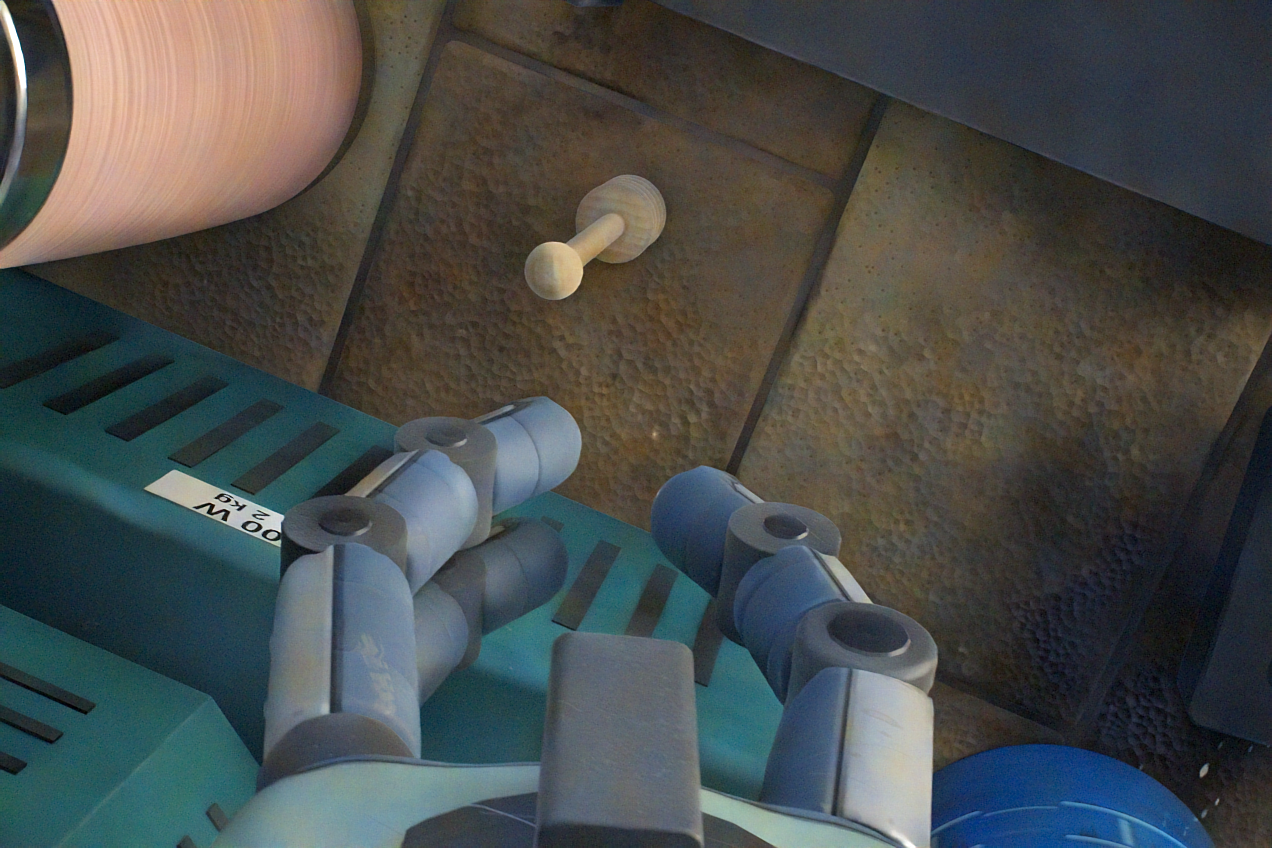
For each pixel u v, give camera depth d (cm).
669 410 47.8
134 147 34.0
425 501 25.5
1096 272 45.0
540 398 29.1
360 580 22.9
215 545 37.1
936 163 45.1
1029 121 40.8
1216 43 39.7
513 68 46.5
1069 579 47.0
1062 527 46.7
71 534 37.6
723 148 46.2
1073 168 40.9
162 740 34.7
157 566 37.4
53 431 38.8
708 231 46.5
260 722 37.8
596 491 48.8
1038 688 47.9
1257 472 44.2
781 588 26.4
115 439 39.7
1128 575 46.7
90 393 41.5
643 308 47.3
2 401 39.4
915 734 23.2
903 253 45.8
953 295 45.8
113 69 32.6
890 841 19.3
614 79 46.0
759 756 36.6
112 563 37.5
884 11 40.8
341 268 48.5
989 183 45.0
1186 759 47.7
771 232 46.2
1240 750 47.3
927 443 46.8
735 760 36.3
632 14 45.5
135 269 49.6
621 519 48.8
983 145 44.8
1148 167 40.6
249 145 39.3
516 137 46.8
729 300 46.8
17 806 31.1
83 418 40.1
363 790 18.2
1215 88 39.9
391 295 48.5
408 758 19.2
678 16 45.3
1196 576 46.4
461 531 26.3
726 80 45.5
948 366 46.2
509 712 36.8
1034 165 44.7
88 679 35.8
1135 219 44.5
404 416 49.2
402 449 26.8
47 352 42.9
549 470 28.4
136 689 36.2
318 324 49.0
